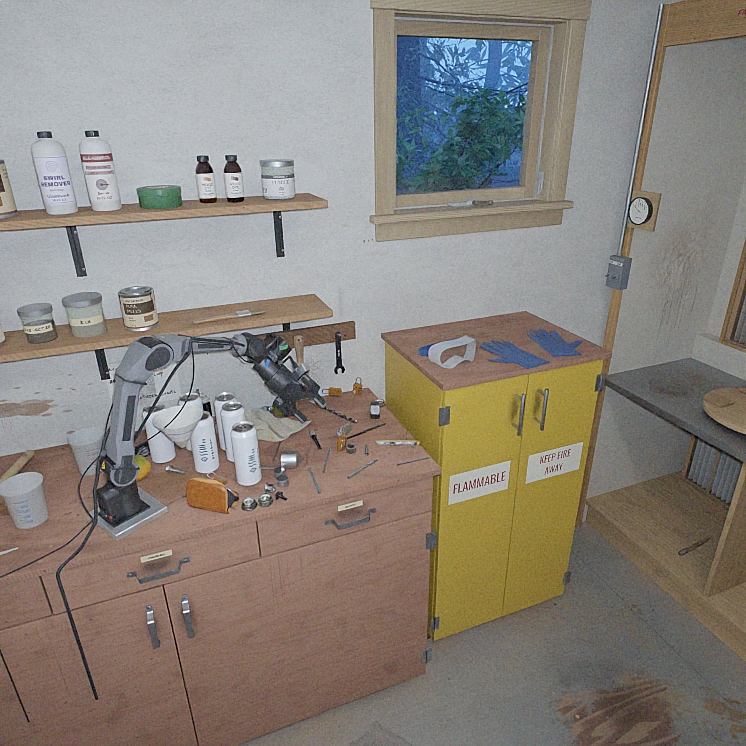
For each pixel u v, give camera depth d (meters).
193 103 1.470
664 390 2.206
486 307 2.069
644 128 1.939
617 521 2.460
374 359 1.974
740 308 2.281
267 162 1.463
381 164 1.702
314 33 1.513
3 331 1.507
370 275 1.846
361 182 1.717
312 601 1.559
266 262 1.701
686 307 2.370
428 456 1.585
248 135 1.548
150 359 1.249
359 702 1.861
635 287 2.217
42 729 1.384
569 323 2.250
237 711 1.613
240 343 1.425
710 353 2.408
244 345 1.439
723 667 1.960
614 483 2.647
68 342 1.418
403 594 1.687
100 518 1.330
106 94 1.393
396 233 1.806
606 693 1.878
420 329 1.958
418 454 1.595
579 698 1.863
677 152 2.040
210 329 1.512
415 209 1.858
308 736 1.761
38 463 1.580
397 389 1.915
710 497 2.593
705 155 2.094
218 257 1.643
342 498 1.441
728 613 2.000
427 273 1.922
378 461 1.565
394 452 1.606
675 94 1.941
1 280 1.461
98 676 1.386
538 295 2.138
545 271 2.107
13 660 1.282
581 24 1.770
